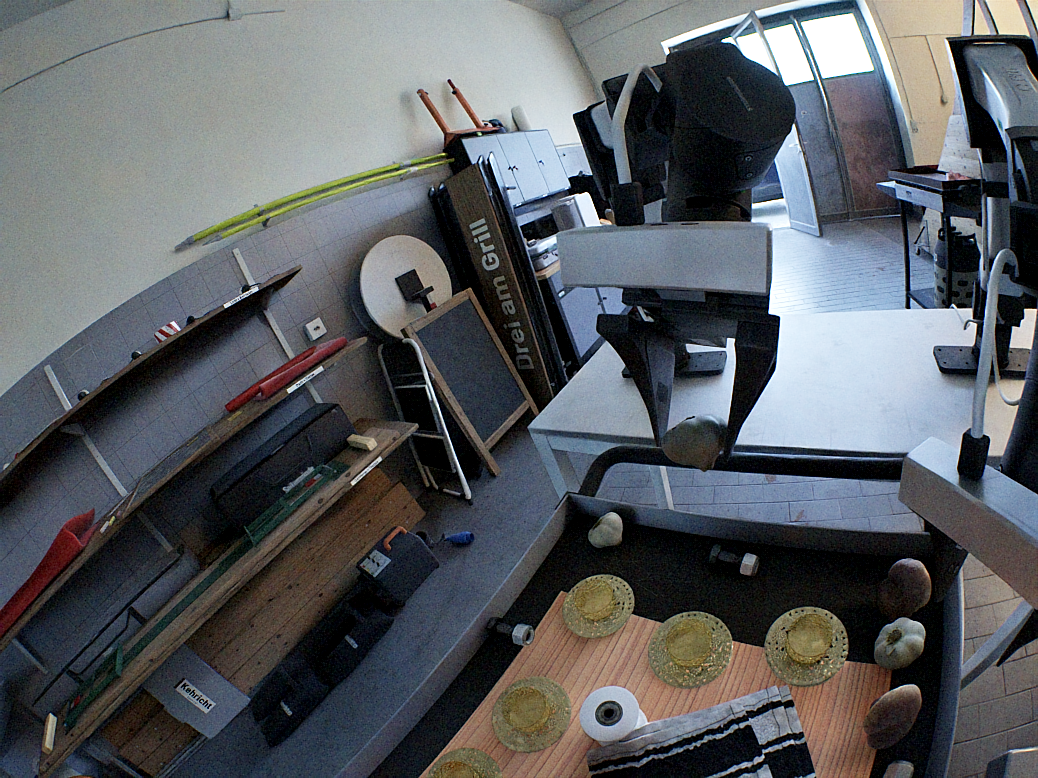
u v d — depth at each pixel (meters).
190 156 1.250
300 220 1.712
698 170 0.163
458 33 2.443
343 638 1.421
